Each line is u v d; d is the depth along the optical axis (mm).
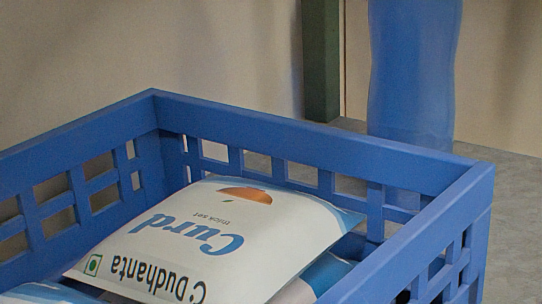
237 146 636
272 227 534
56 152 595
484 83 902
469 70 905
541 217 725
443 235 492
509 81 886
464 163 536
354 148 577
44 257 623
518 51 864
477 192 520
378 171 575
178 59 749
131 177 742
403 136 885
